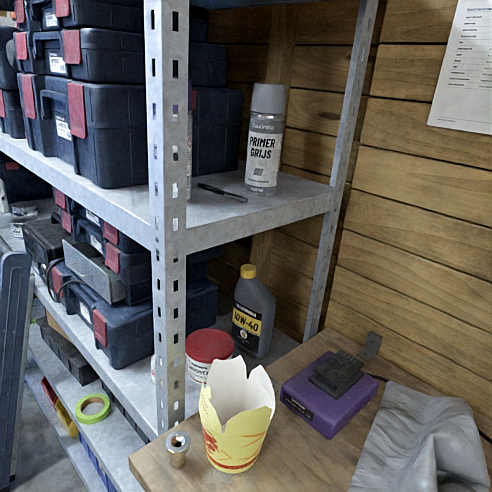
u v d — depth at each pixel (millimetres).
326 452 631
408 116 707
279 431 662
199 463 596
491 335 695
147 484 561
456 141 659
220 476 579
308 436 657
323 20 829
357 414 709
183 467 588
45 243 1126
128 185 716
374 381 731
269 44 893
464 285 708
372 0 662
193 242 571
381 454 632
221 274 1328
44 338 1538
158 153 485
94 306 895
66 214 970
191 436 639
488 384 718
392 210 774
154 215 531
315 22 844
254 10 956
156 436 743
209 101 776
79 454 1463
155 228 541
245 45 1007
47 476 1424
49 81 802
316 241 992
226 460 566
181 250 555
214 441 552
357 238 849
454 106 641
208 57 776
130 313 877
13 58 905
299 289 1076
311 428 673
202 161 818
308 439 652
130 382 855
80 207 925
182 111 476
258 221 660
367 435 668
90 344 960
